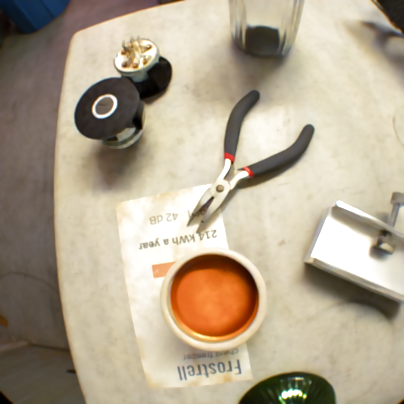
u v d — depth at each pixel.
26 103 1.367
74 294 0.204
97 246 0.211
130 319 0.195
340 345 0.170
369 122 0.208
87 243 0.213
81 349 0.192
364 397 0.153
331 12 0.242
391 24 0.221
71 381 0.659
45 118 1.310
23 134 1.311
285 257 0.193
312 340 0.175
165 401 0.175
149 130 0.229
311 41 0.234
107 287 0.203
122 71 0.207
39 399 0.489
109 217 0.216
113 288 0.202
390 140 0.202
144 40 0.215
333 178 0.201
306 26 0.239
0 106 1.411
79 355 0.191
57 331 1.037
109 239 0.211
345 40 0.231
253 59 0.235
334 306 0.179
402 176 0.194
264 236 0.198
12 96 1.410
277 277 0.190
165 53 0.248
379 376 0.156
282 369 0.172
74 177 0.228
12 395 0.474
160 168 0.220
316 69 0.225
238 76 0.232
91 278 0.206
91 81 0.252
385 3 0.178
